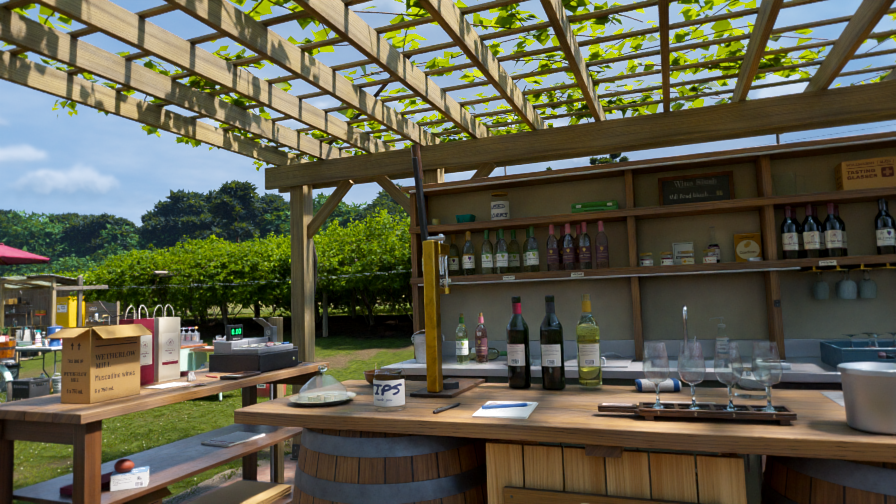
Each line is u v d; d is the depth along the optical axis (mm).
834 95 3459
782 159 3243
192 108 3458
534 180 3605
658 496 1313
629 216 3317
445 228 3713
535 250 3520
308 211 4939
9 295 18500
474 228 3657
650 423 1307
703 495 1280
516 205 3796
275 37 2804
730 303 3293
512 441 1612
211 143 4199
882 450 1093
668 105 3692
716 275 3329
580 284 3611
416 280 3765
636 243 3361
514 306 1901
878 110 3372
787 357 3165
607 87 3953
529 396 1715
